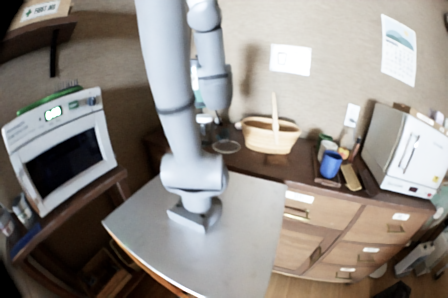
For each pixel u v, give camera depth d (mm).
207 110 993
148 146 708
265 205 340
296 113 785
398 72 430
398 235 355
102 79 411
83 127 244
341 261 536
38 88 147
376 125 494
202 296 152
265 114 857
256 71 772
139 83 600
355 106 627
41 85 156
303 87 713
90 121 261
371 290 503
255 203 345
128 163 650
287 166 539
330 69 615
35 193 108
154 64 103
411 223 310
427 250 318
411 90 421
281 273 822
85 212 411
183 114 153
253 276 190
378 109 479
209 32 247
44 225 114
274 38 655
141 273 469
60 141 186
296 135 572
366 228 418
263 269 202
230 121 962
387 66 454
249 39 703
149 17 71
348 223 444
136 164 702
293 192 484
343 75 598
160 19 75
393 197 356
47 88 187
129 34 434
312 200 468
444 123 198
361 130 663
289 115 806
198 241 244
